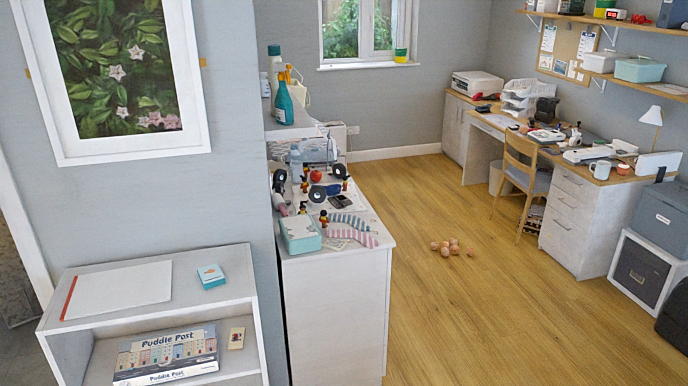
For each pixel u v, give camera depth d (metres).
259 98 1.362
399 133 4.813
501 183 3.505
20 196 1.294
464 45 4.560
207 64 1.279
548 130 3.217
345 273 1.816
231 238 1.550
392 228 3.560
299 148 2.459
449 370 2.279
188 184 1.423
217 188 1.455
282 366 1.884
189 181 1.419
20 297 2.504
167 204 1.434
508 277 2.972
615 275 2.819
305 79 4.289
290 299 1.801
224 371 1.421
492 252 3.241
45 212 1.340
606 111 3.232
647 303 2.602
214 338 1.482
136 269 1.399
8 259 2.399
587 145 3.095
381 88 4.533
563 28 3.520
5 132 1.214
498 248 3.287
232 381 1.753
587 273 2.913
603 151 2.834
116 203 1.388
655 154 2.627
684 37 2.582
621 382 2.184
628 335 2.472
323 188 2.084
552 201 3.036
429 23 4.363
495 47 4.476
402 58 4.457
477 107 3.883
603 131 3.283
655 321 2.476
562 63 3.585
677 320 2.326
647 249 2.812
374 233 1.864
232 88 1.328
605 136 3.271
